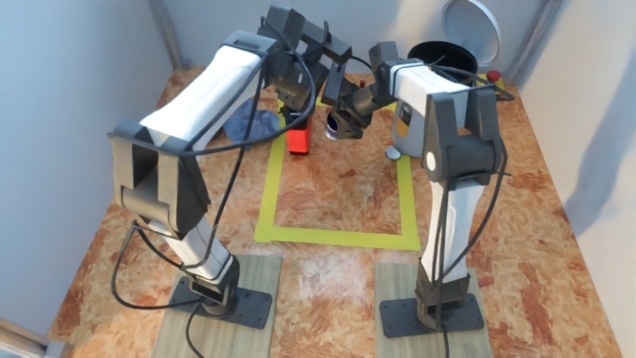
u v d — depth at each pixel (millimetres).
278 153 1039
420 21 1101
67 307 780
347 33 1144
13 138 645
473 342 738
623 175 759
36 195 701
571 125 932
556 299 805
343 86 810
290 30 616
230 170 1001
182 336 737
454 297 665
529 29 1102
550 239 891
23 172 669
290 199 948
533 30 1080
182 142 414
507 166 1023
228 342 731
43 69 702
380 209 934
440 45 915
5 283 646
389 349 728
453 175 525
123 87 965
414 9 1073
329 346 741
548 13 1039
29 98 674
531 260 858
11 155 643
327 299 797
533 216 928
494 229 905
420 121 914
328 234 889
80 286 807
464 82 826
